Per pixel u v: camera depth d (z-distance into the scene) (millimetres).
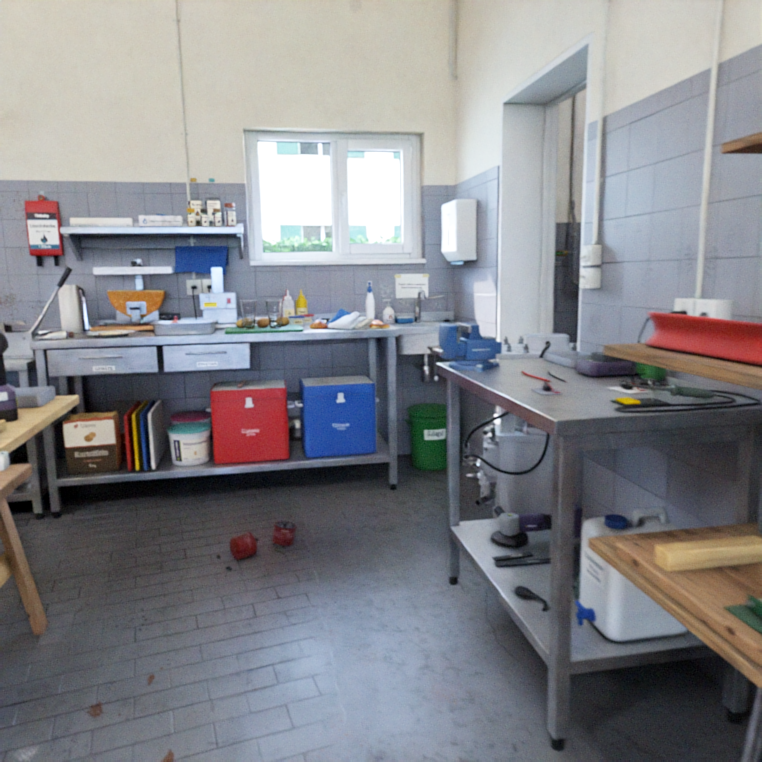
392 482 3559
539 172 3344
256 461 3457
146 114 3667
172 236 3792
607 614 1668
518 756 1609
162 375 3903
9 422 1802
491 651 2047
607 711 1767
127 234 3598
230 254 3868
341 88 3842
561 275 4284
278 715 1771
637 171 2136
